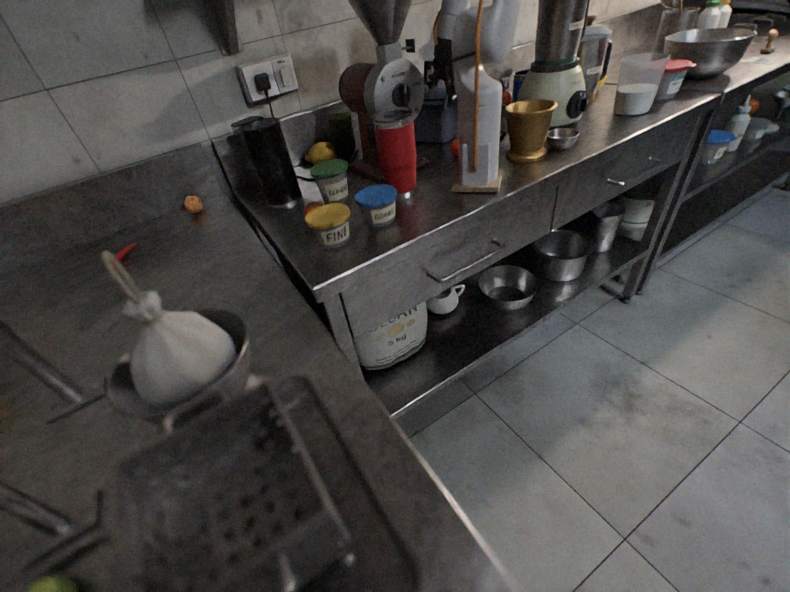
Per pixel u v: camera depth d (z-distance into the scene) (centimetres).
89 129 91.4
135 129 96.1
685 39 129.8
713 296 159.6
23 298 82.3
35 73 81.9
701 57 115.8
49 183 92.5
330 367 52.1
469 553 32.7
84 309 74.5
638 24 169.5
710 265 174.4
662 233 145.8
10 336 46.1
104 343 64.8
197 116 101.7
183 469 36.2
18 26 77.0
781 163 196.4
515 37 142.2
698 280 168.2
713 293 160.9
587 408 130.0
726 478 106.8
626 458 115.3
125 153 97.5
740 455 110.8
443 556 32.8
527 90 106.6
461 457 124.0
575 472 114.6
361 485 38.4
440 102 104.7
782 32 157.3
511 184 86.2
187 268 80.6
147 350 43.3
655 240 143.6
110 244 97.3
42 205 91.7
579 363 144.7
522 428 128.3
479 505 111.9
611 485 110.2
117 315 70.9
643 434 120.0
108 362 60.7
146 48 89.4
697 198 183.9
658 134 102.5
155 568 29.7
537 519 106.6
